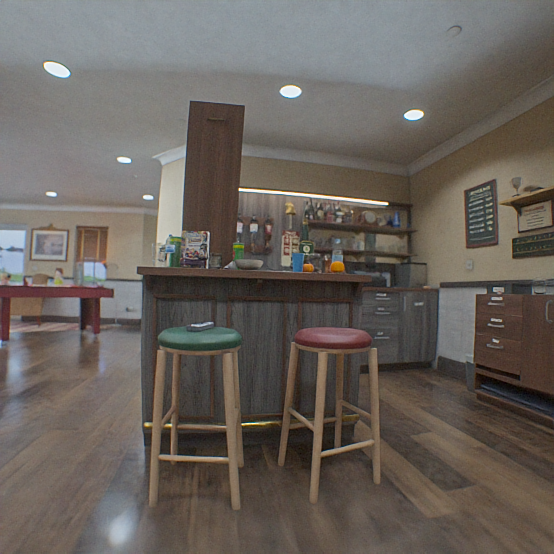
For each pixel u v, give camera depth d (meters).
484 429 1.853
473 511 1.115
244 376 1.695
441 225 3.537
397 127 3.087
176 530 1.008
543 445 1.611
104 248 6.586
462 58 2.012
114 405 2.137
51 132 3.166
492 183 2.773
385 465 1.492
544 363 1.840
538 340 1.893
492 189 2.775
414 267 3.628
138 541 0.944
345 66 2.213
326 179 3.936
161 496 1.190
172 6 1.681
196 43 1.991
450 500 1.187
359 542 0.980
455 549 0.940
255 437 1.724
